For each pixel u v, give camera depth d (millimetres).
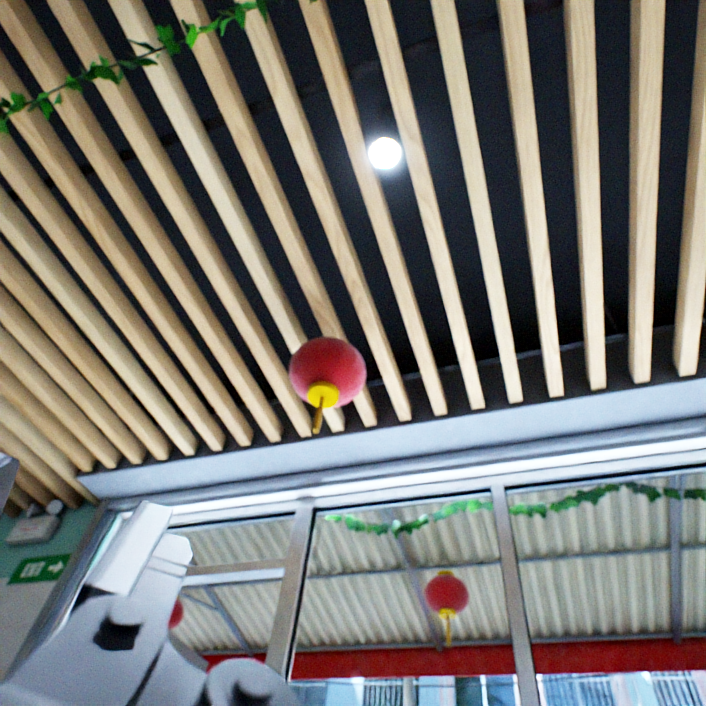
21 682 52
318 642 3507
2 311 1910
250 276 2160
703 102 1270
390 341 2321
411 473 2241
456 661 3221
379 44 1246
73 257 1727
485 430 2073
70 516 2763
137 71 1680
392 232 1579
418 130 1369
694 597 2781
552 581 2855
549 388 1922
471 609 3099
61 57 1672
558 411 1969
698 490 2056
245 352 2442
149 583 85
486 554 2844
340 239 1596
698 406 1890
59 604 2288
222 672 64
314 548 3007
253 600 3389
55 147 1519
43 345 2052
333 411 2107
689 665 2830
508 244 1963
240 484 2438
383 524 2401
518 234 1933
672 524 2478
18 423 2370
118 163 1549
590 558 2739
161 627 68
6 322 1945
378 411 2214
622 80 1576
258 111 1444
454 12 1192
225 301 1789
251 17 1233
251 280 2172
